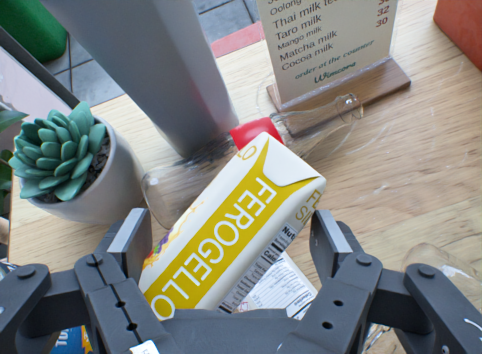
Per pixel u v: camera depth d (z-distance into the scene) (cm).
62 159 24.5
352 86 30.5
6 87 92.2
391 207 26.3
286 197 13.8
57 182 24.4
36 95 104.1
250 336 8.9
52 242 31.8
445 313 9.7
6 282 10.4
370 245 25.5
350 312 8.9
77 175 24.6
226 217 13.9
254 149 14.5
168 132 27.1
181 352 7.3
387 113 29.6
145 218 14.9
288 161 14.3
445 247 24.3
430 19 32.6
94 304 8.9
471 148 26.8
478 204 25.0
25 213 33.9
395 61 30.6
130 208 30.1
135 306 8.9
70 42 161.7
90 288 10.2
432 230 25.0
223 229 13.8
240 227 13.8
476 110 27.9
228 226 13.8
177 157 32.6
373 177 27.5
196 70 23.2
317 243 15.0
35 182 25.5
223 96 28.0
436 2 33.2
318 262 14.8
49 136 23.8
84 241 31.1
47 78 117.9
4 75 93.2
